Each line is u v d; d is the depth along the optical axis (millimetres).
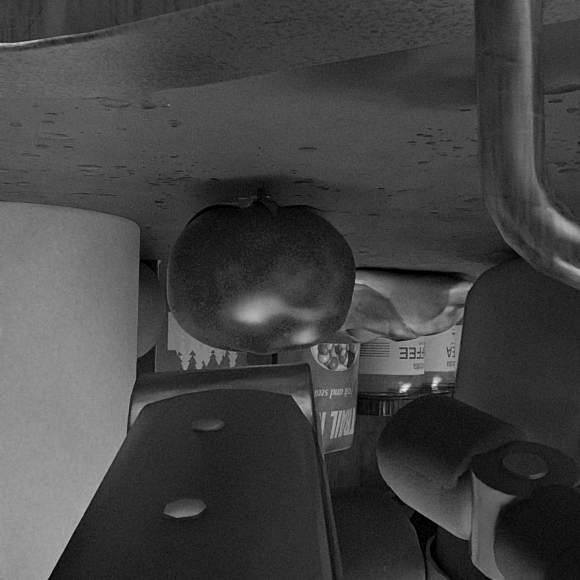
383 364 781
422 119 161
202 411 54
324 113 158
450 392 975
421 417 111
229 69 121
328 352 664
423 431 109
